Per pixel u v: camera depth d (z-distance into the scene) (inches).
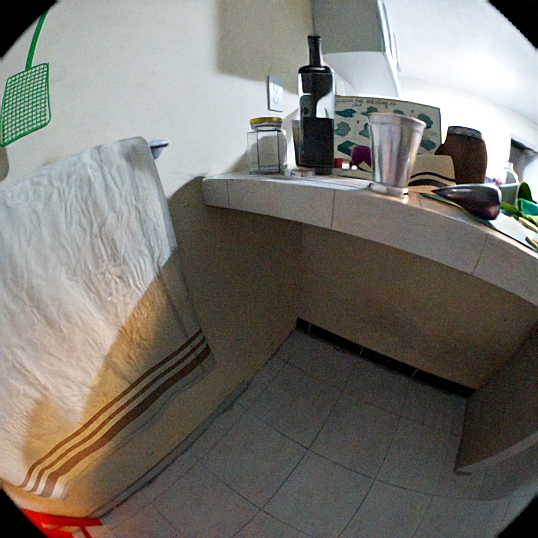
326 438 26.75
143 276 10.39
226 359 28.08
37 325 5.27
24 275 4.48
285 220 29.65
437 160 10.91
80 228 6.69
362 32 14.56
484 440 12.95
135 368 11.36
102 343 9.01
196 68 10.66
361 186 10.92
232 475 21.75
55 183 5.19
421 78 66.18
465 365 24.69
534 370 9.64
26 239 4.40
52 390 5.83
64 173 5.47
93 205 6.94
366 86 32.62
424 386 31.26
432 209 7.86
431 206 8.36
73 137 6.58
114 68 6.06
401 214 8.55
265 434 28.08
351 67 23.84
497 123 49.06
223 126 15.61
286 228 30.60
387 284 29.70
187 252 17.59
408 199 9.10
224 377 29.09
